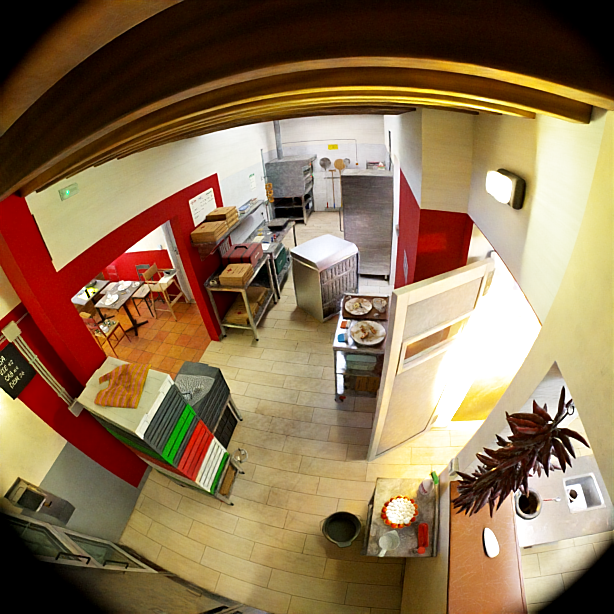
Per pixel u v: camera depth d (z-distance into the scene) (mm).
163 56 234
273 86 473
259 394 3080
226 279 3309
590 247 412
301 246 3870
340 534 1732
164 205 2482
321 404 2923
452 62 202
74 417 1424
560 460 446
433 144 1214
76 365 1307
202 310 3532
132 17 71
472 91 392
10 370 953
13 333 980
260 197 4894
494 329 1662
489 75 220
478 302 1441
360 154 6749
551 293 592
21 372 1030
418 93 613
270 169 6341
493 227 1028
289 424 2737
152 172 2205
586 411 377
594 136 332
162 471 1725
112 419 1076
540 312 650
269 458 2413
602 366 355
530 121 577
